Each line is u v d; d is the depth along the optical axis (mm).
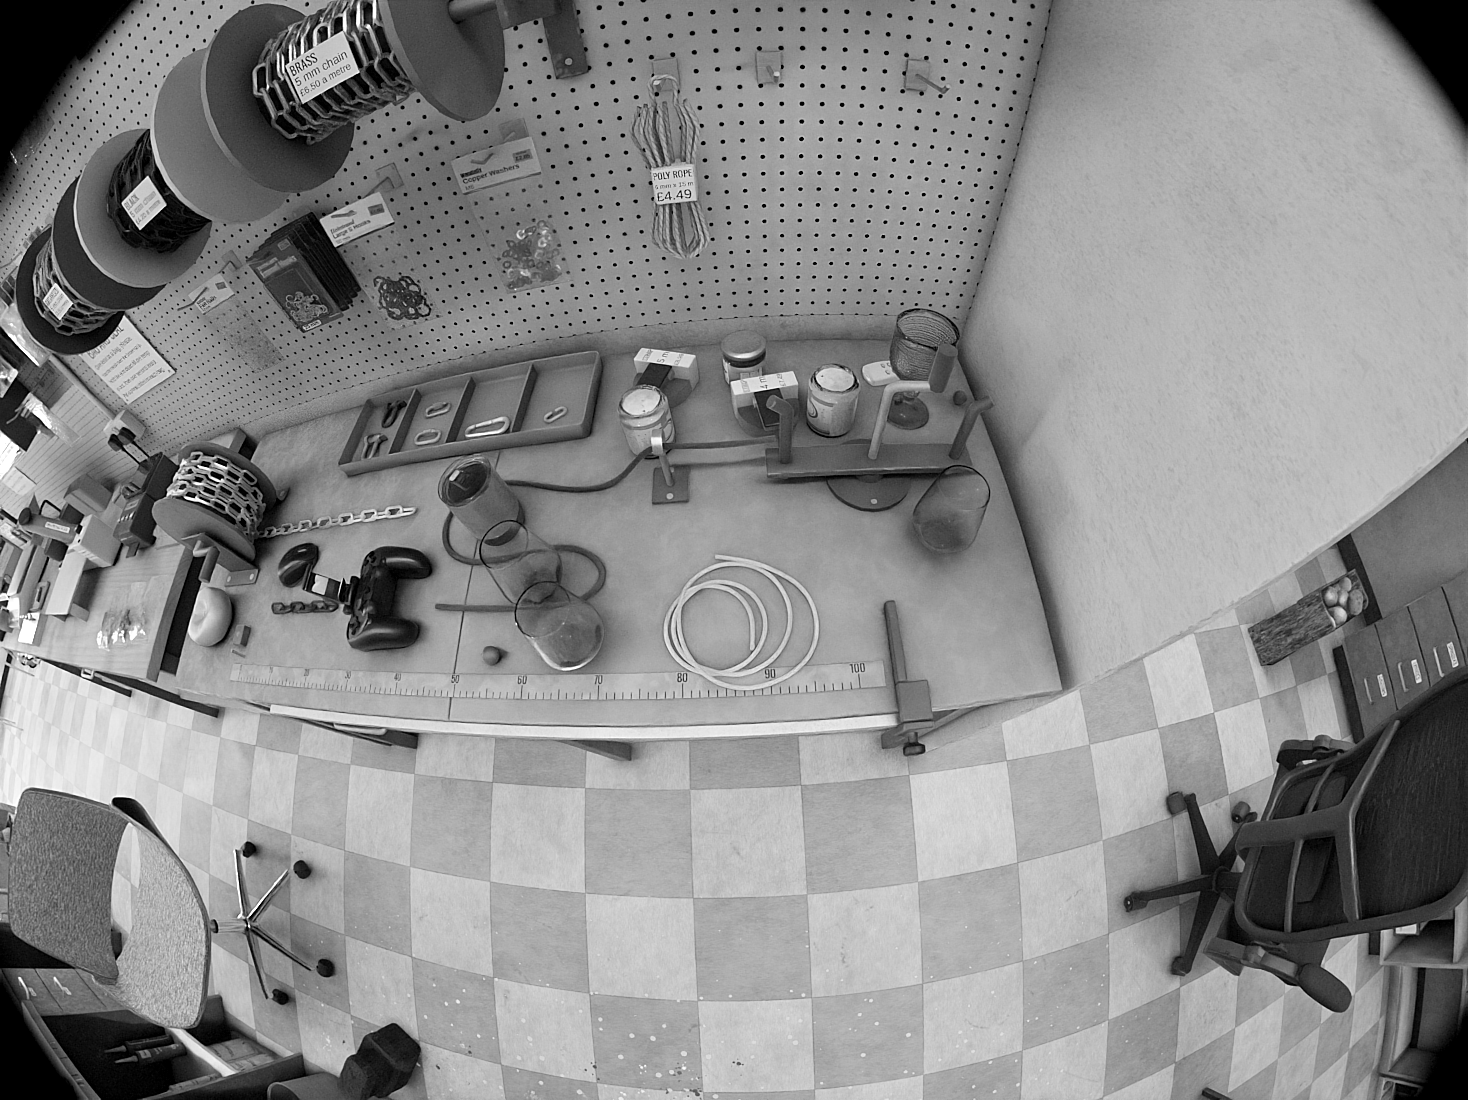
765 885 1176
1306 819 559
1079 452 508
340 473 747
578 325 753
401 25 172
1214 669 1323
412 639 582
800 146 503
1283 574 242
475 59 276
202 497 526
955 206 569
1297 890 513
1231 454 282
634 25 344
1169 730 1256
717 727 556
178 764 1270
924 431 711
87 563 619
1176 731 1251
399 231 531
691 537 648
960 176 525
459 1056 919
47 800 392
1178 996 865
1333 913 393
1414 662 799
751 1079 926
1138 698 1314
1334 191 115
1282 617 1190
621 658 583
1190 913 985
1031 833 1180
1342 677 1207
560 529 663
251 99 184
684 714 552
